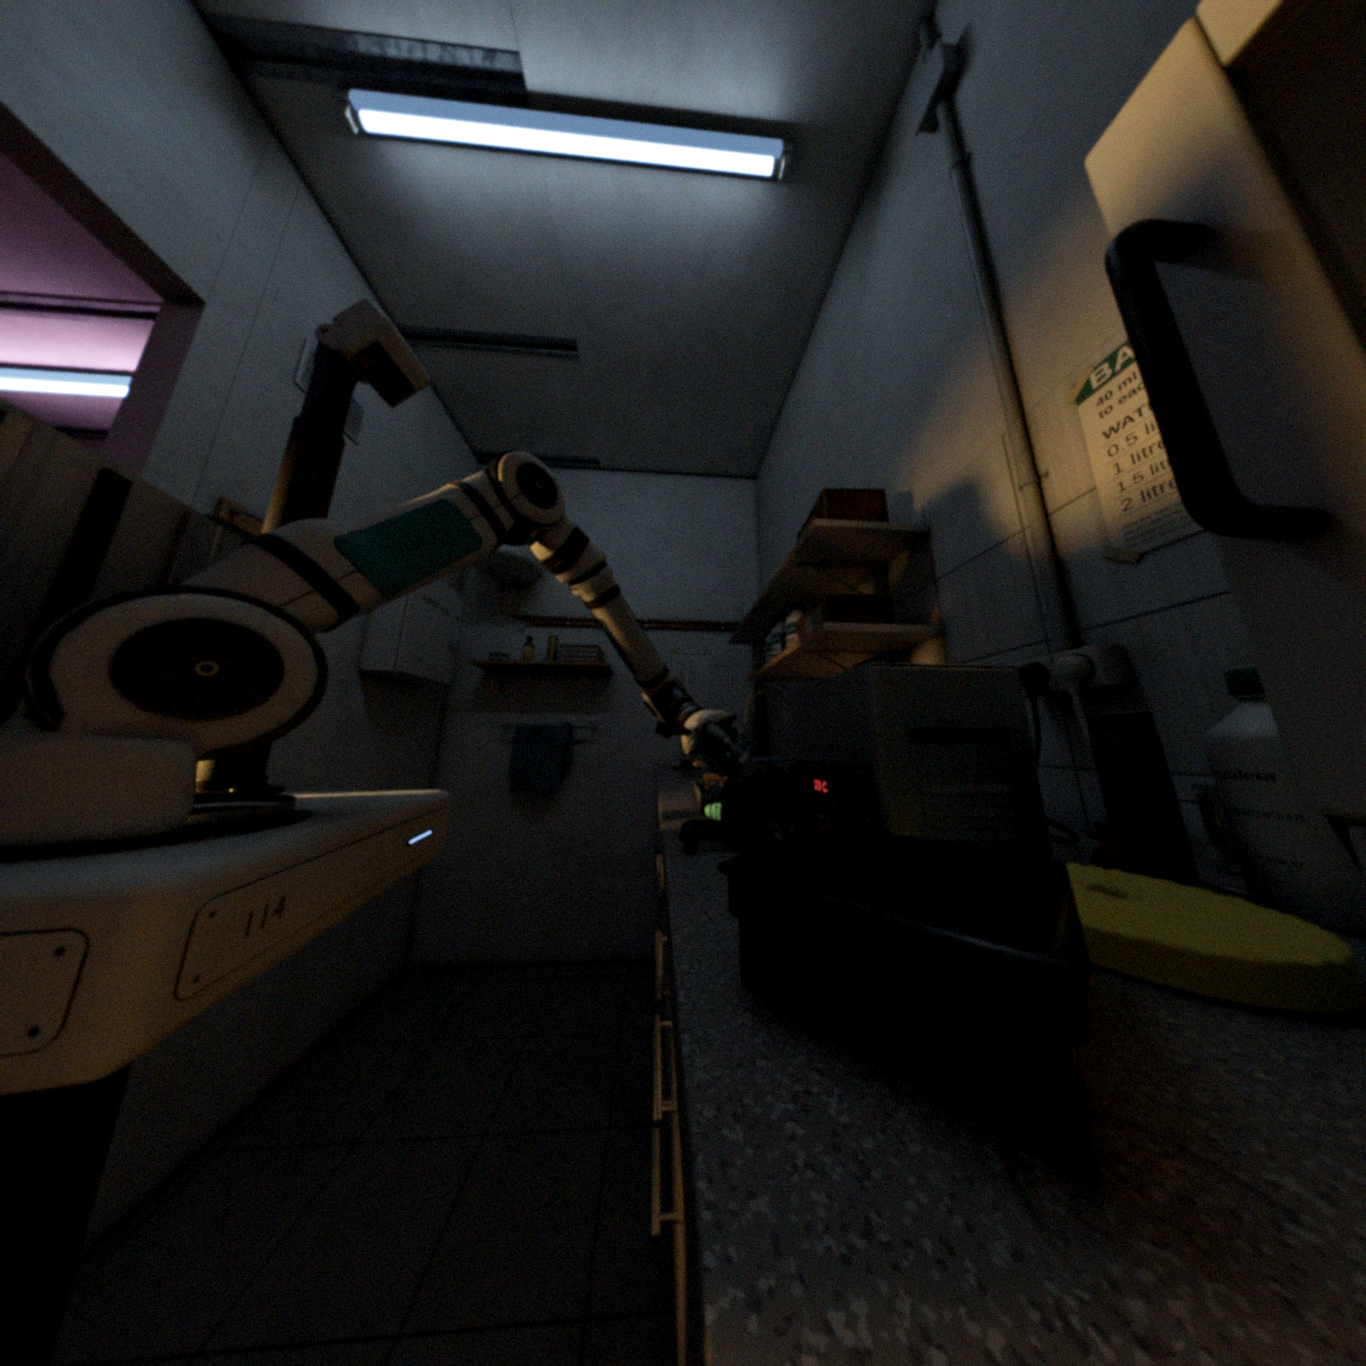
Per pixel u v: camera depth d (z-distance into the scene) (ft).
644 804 6.115
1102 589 1.646
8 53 2.001
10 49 2.007
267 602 0.867
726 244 4.087
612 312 4.740
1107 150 0.659
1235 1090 0.416
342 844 0.877
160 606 0.724
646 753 6.295
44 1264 0.876
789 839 0.760
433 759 5.986
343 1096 3.439
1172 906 0.723
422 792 1.413
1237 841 0.924
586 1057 3.889
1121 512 1.578
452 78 3.105
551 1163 2.904
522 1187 2.746
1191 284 0.550
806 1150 0.351
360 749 4.497
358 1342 2.033
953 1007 0.391
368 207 3.830
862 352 3.690
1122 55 1.623
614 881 5.835
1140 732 1.015
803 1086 0.416
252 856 0.659
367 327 1.568
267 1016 3.469
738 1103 0.396
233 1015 3.185
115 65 2.389
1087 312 1.736
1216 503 0.438
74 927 0.489
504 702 6.319
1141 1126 0.375
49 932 0.481
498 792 6.003
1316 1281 0.267
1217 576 1.308
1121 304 0.529
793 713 1.942
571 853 5.881
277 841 0.722
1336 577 0.427
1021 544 2.018
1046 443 1.899
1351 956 0.565
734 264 4.256
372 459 4.586
